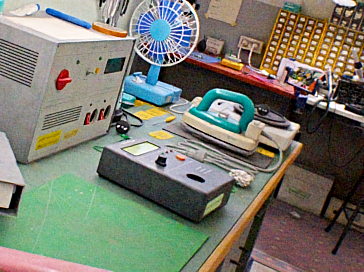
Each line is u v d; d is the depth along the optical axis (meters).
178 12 2.037
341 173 4.140
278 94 3.614
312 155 4.207
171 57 3.866
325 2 4.081
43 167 1.249
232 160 1.660
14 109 1.233
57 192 1.141
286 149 1.960
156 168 1.224
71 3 1.712
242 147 1.704
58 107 1.285
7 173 0.940
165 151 1.349
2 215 0.995
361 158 4.079
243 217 1.289
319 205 4.095
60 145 1.361
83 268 0.708
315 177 4.086
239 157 1.709
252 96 4.339
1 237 0.926
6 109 1.241
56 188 1.158
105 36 1.432
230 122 1.740
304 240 3.608
